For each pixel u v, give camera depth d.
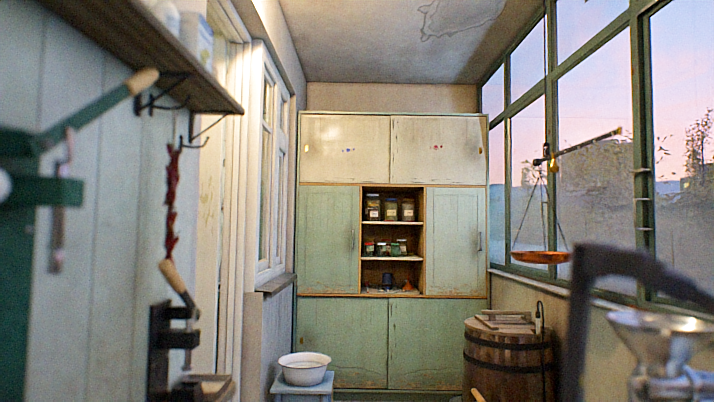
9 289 0.573
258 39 2.336
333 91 3.948
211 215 2.189
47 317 0.655
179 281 0.922
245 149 2.260
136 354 0.922
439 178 3.339
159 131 1.012
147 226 0.962
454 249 3.295
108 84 0.804
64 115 0.686
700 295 0.488
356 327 3.278
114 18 0.671
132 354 0.906
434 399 3.264
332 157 3.365
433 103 3.941
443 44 3.111
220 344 2.193
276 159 2.800
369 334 3.274
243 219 2.236
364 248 3.838
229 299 2.196
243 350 2.225
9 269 0.573
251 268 2.253
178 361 1.141
